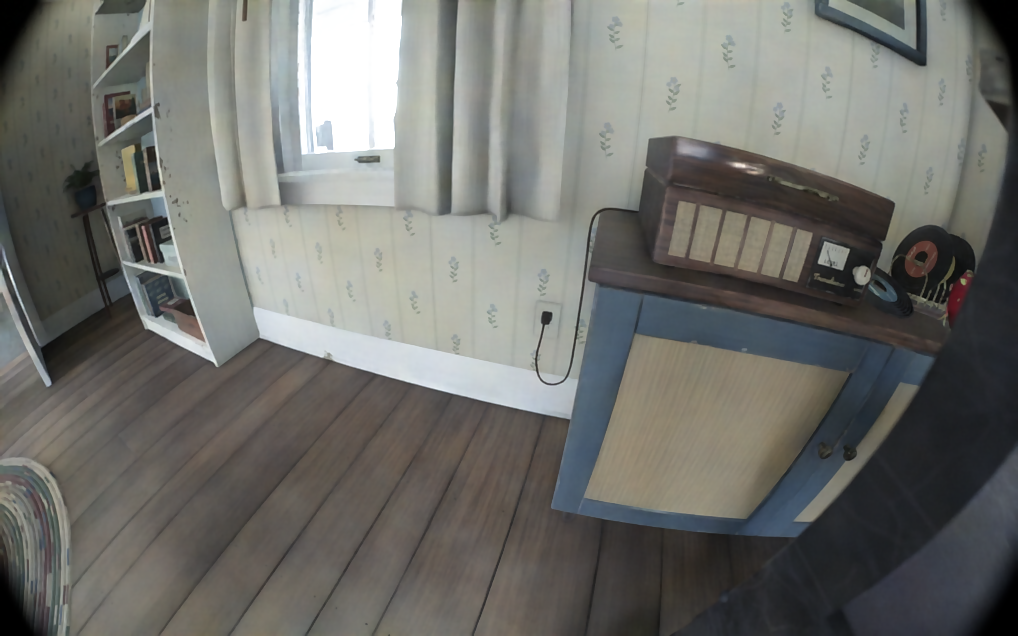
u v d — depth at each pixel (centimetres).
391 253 107.1
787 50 51.6
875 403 39.8
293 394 117.3
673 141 36.8
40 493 46.2
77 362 108.8
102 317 151.0
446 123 70.9
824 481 49.6
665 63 63.2
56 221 112.4
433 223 98.5
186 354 130.0
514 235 93.9
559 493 68.5
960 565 8.4
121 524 55.6
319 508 80.2
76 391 92.1
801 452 48.6
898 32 34.8
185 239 100.2
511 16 55.0
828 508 12.5
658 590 64.8
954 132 39.0
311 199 103.6
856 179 59.1
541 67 62.1
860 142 54.5
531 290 100.3
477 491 90.6
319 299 125.7
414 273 108.2
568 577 69.4
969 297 6.2
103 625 29.6
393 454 99.5
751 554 69.2
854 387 40.1
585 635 57.0
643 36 61.4
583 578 69.1
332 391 121.1
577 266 93.2
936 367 7.7
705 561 69.9
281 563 64.0
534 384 114.4
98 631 27.4
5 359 89.6
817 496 52.5
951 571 8.5
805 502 53.2
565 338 104.7
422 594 64.1
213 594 51.3
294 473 88.2
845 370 39.6
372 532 76.4
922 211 53.5
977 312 5.8
